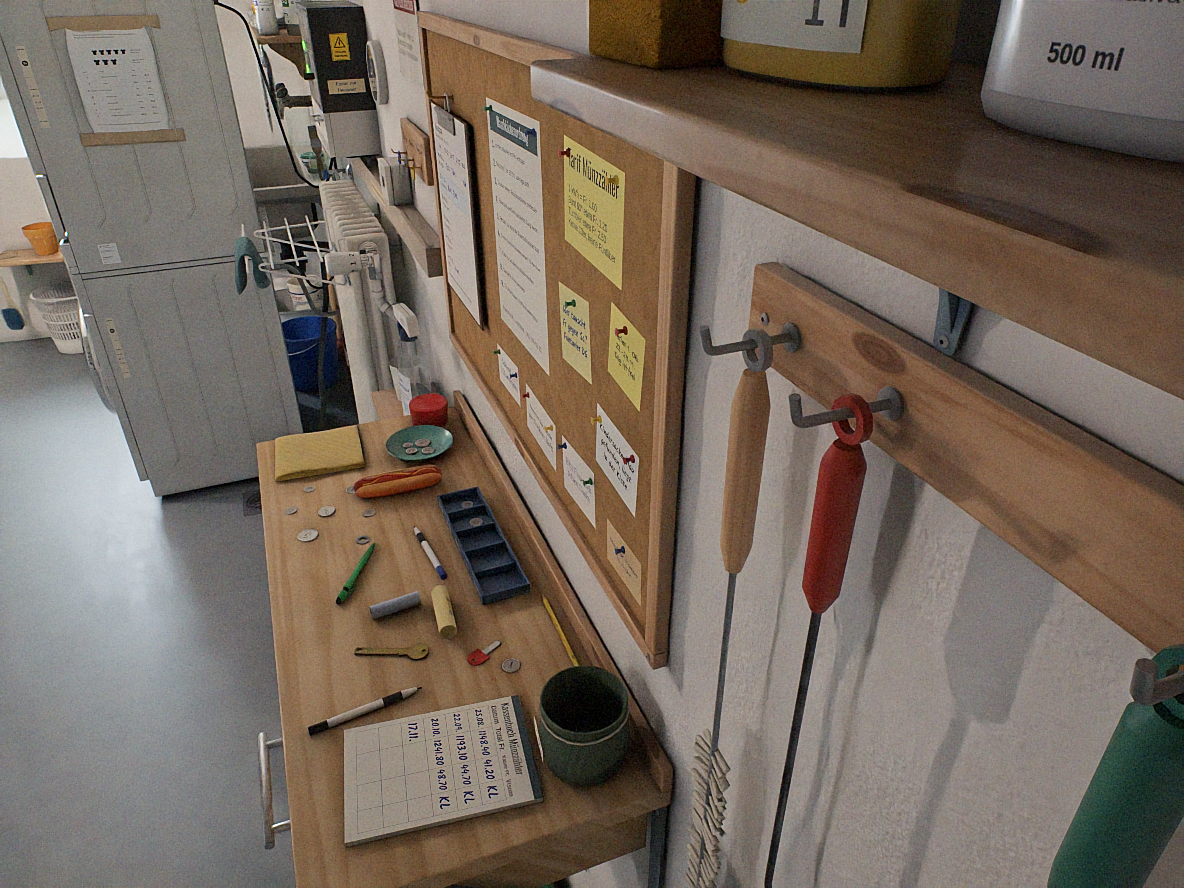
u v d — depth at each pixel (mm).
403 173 1577
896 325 437
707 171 250
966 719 443
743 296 578
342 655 1086
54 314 3929
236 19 3684
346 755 943
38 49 2225
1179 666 302
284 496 1404
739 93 289
